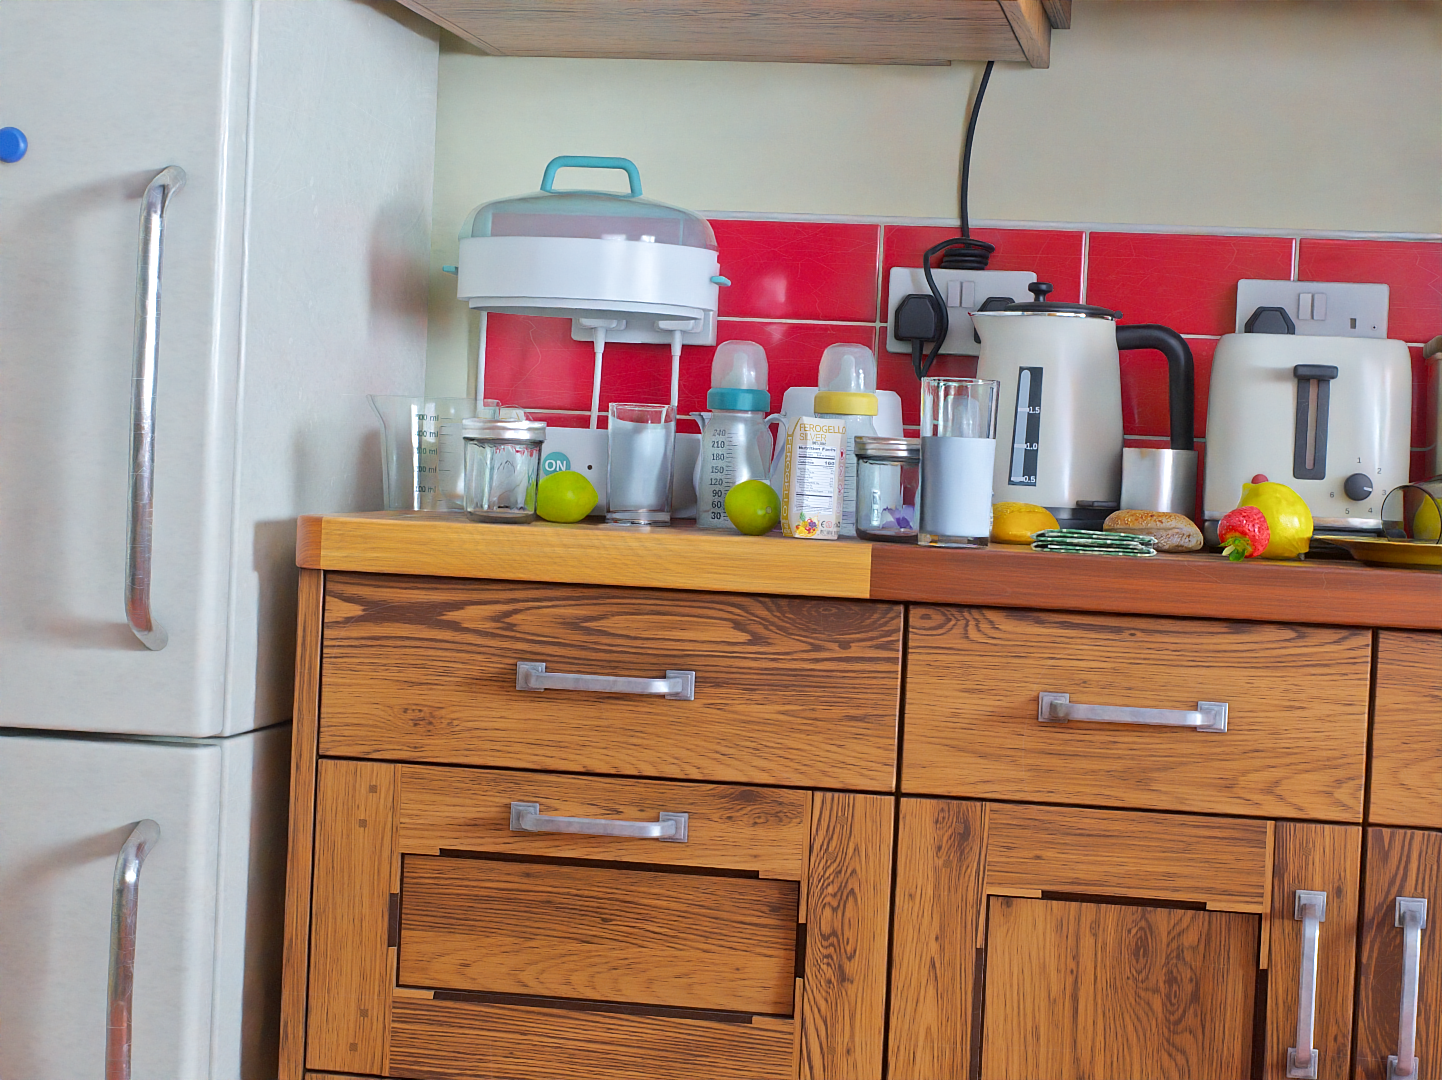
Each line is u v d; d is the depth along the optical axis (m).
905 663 2.432
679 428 3.014
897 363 2.974
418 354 2.972
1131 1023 2.392
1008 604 2.368
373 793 2.488
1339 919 2.353
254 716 2.524
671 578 2.415
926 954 2.410
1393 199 2.893
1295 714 2.355
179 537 2.403
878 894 2.416
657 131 3.018
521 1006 2.470
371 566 2.458
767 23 2.722
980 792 2.400
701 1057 2.445
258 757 2.540
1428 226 2.888
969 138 2.948
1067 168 2.947
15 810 2.425
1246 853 2.364
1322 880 2.354
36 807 2.422
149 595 2.359
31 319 2.413
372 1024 2.493
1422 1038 2.343
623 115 3.024
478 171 3.051
